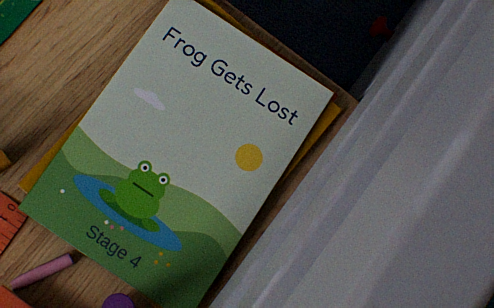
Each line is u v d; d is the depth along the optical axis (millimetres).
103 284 605
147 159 613
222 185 615
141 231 600
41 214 594
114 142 613
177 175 613
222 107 629
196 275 597
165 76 630
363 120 480
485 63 171
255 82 638
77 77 639
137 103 622
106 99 620
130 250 595
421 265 136
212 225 607
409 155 182
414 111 303
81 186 602
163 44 636
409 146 192
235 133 626
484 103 146
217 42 641
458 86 185
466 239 138
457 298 136
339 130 605
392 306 134
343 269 158
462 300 136
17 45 639
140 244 597
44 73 637
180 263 598
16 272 599
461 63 209
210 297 612
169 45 636
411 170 165
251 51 643
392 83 488
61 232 592
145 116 620
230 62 639
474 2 318
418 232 138
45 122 628
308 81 643
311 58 1374
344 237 187
